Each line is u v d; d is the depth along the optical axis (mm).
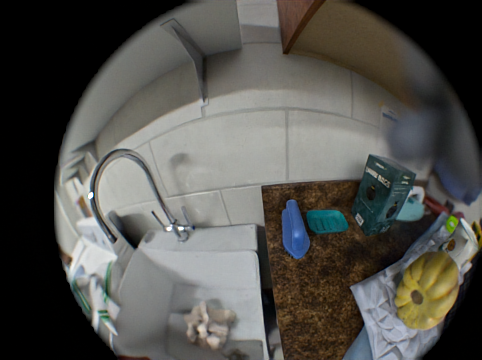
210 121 233
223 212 394
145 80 85
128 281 184
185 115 207
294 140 288
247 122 250
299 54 142
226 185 340
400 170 161
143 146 214
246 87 197
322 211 363
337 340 100
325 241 296
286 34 83
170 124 208
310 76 185
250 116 242
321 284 205
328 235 311
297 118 254
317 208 402
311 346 102
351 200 404
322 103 230
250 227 414
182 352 152
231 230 404
